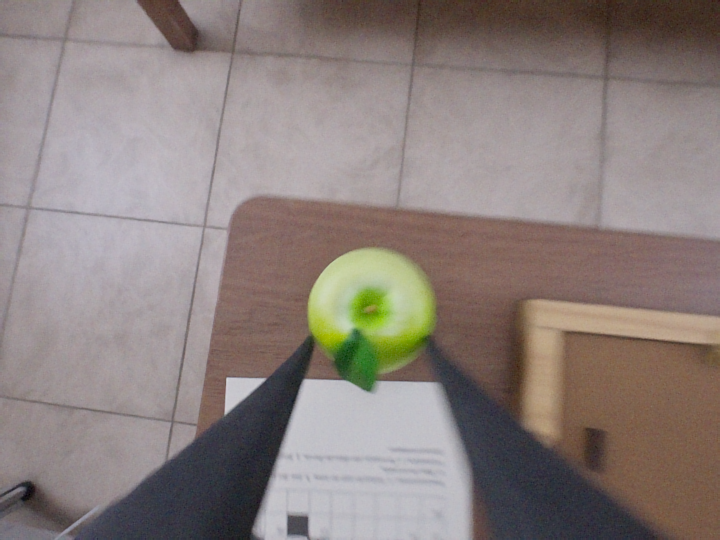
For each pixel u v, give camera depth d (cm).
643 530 6.7
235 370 24.0
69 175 73.0
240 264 24.7
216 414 23.7
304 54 73.0
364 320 17.3
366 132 70.4
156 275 69.7
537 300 21.6
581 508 7.2
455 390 12.2
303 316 24.1
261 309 24.3
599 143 67.6
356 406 23.1
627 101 68.2
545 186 67.3
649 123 67.5
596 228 23.7
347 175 69.7
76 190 72.6
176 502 7.5
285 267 24.5
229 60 73.8
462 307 23.6
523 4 71.5
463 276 23.8
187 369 67.3
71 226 71.8
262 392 12.1
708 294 22.8
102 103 74.4
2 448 67.6
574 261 23.5
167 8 64.2
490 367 23.1
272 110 72.1
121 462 66.1
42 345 69.4
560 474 8.1
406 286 16.8
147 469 65.7
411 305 16.7
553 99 69.0
